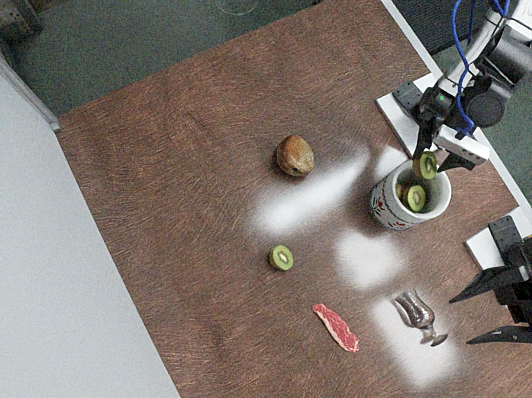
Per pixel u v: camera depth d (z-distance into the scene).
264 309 0.969
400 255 1.032
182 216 1.003
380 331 0.982
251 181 1.041
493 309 1.021
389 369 0.962
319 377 0.943
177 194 1.014
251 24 2.194
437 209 0.904
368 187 1.067
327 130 1.095
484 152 0.681
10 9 1.860
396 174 0.907
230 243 0.998
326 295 0.990
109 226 0.980
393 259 1.028
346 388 0.943
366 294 1.000
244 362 0.936
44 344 0.431
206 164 1.040
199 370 0.922
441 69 2.244
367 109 1.122
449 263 1.039
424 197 0.992
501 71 0.679
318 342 0.962
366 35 1.180
